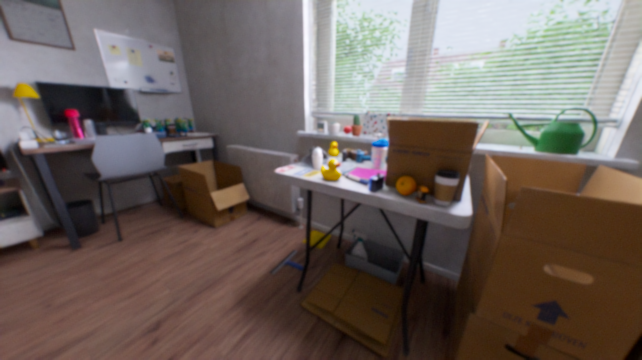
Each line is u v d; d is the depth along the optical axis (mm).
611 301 509
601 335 536
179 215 1961
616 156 807
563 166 840
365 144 1365
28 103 1506
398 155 734
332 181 828
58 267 1290
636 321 495
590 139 825
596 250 499
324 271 1312
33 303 1050
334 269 1279
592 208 474
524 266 586
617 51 840
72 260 1352
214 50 1950
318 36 1527
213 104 2176
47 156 1619
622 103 822
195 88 2285
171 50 2161
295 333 941
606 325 526
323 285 1157
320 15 1479
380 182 740
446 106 1121
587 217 485
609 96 817
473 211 1123
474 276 802
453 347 867
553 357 607
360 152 1128
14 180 1430
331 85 1585
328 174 819
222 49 1886
